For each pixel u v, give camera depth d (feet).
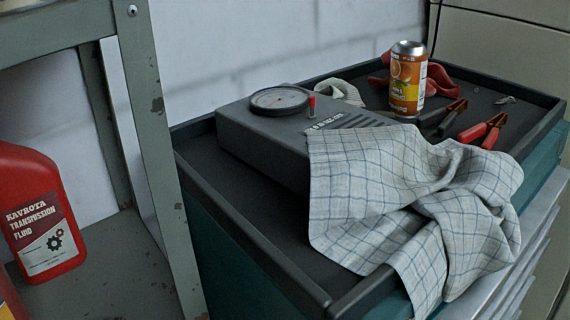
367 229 1.345
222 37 2.166
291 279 1.076
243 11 2.193
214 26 2.109
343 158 1.352
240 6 2.168
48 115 1.680
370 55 3.055
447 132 1.966
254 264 1.273
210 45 2.136
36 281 1.558
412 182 1.431
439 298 1.254
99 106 1.813
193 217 1.701
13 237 1.432
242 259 1.348
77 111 1.772
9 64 0.759
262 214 1.467
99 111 1.821
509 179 1.379
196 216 1.655
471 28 2.945
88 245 1.826
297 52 2.562
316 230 1.278
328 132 1.538
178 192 1.179
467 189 1.345
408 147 1.492
